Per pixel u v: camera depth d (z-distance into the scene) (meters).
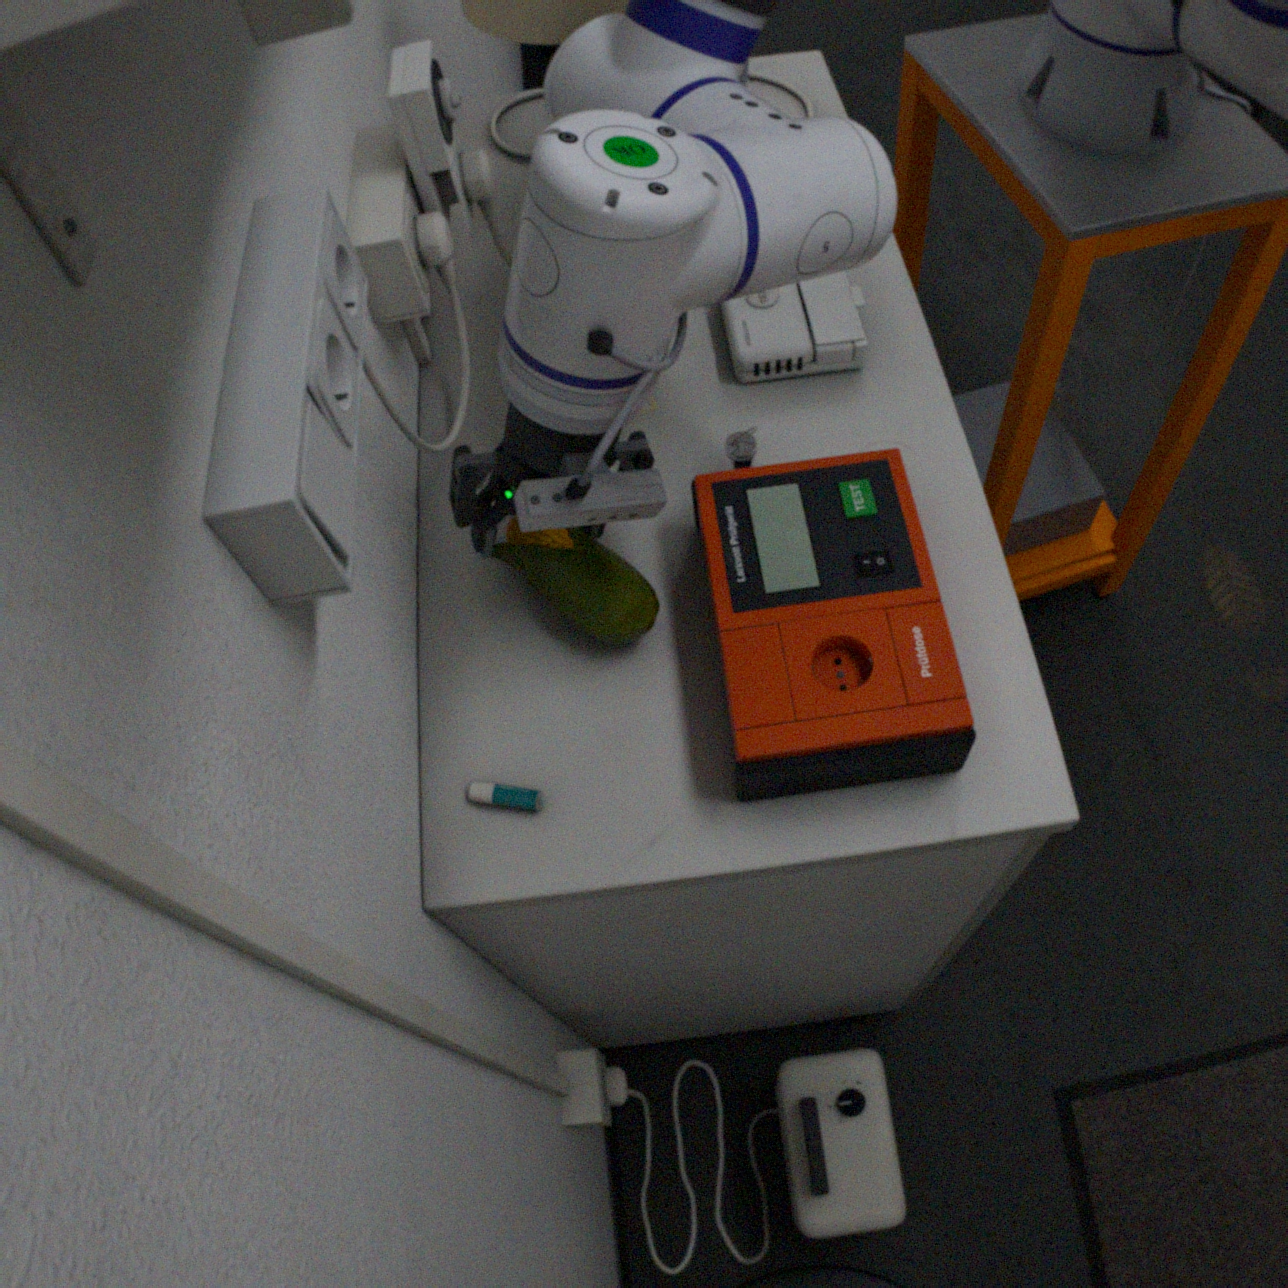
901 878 0.779
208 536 0.461
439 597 0.827
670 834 0.722
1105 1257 1.300
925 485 0.823
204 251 0.483
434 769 0.762
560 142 0.514
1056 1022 1.461
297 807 0.525
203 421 0.468
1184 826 1.562
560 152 0.509
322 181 0.695
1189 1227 1.299
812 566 0.720
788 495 0.747
